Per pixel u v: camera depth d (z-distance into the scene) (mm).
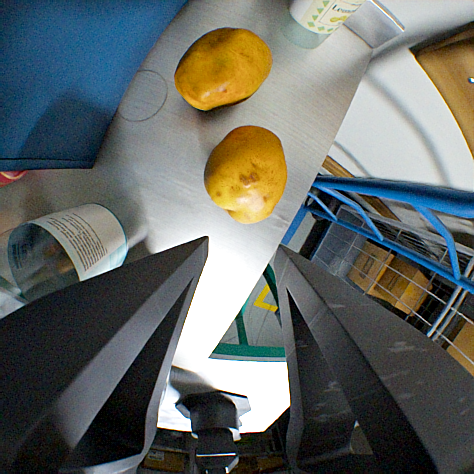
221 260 228
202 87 115
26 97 56
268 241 227
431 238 443
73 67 75
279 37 151
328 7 84
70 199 183
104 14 62
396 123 294
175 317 52
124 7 70
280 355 399
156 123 173
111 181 185
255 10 135
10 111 51
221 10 133
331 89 176
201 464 249
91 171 178
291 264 58
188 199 202
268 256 233
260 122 184
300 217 1146
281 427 1979
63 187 177
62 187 177
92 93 110
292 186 210
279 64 163
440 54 91
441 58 95
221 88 118
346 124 427
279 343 1487
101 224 117
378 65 192
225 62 106
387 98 248
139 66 148
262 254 231
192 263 58
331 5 81
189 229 212
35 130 76
